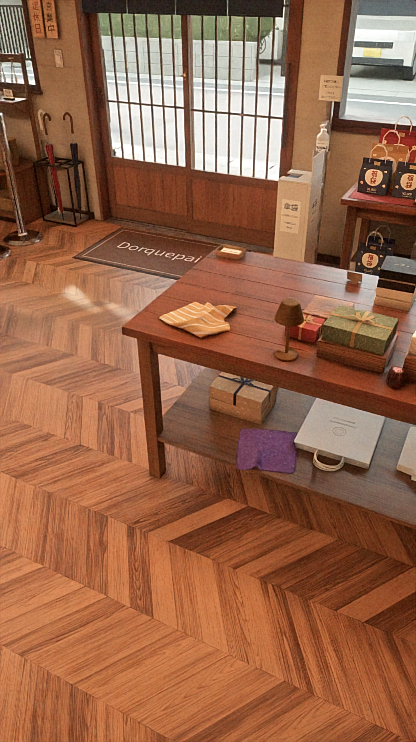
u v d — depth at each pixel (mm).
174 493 2391
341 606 1963
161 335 1972
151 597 1997
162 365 3163
